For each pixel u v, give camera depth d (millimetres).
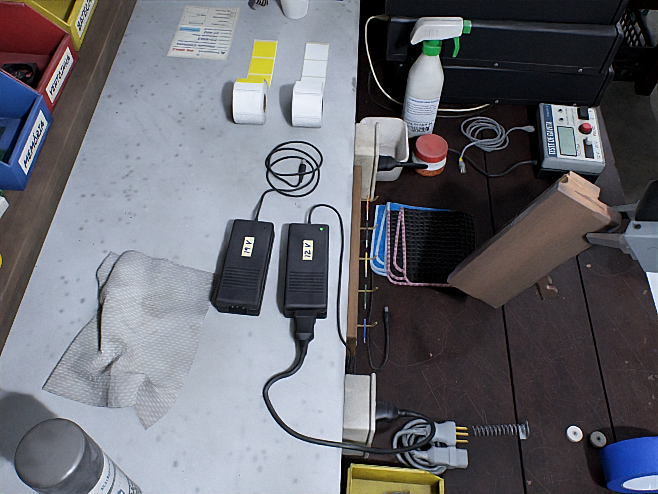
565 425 902
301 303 758
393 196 1138
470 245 1053
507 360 958
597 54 1142
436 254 1038
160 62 1056
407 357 957
